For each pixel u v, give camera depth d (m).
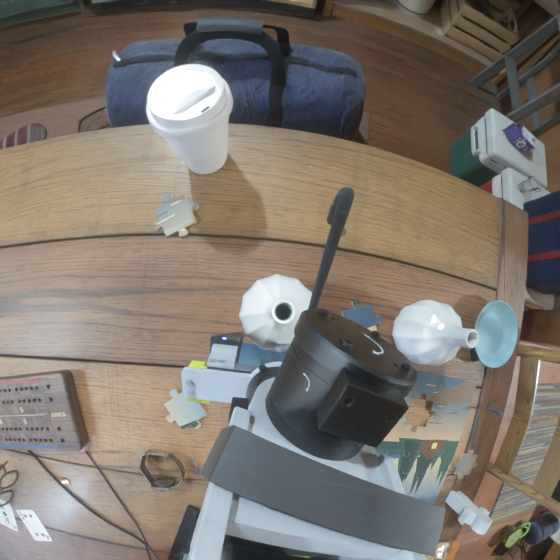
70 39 0.561
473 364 0.406
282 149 0.292
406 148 0.972
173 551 0.399
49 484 0.349
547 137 0.735
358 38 0.779
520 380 0.609
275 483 0.073
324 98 0.348
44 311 0.292
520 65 0.710
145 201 0.284
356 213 0.327
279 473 0.075
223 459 0.072
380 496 0.079
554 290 0.720
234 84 0.319
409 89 0.886
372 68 0.839
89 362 0.321
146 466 0.367
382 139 0.950
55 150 0.235
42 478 0.345
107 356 0.324
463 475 0.461
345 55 0.325
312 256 0.334
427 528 0.078
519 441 0.601
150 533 0.396
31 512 0.354
